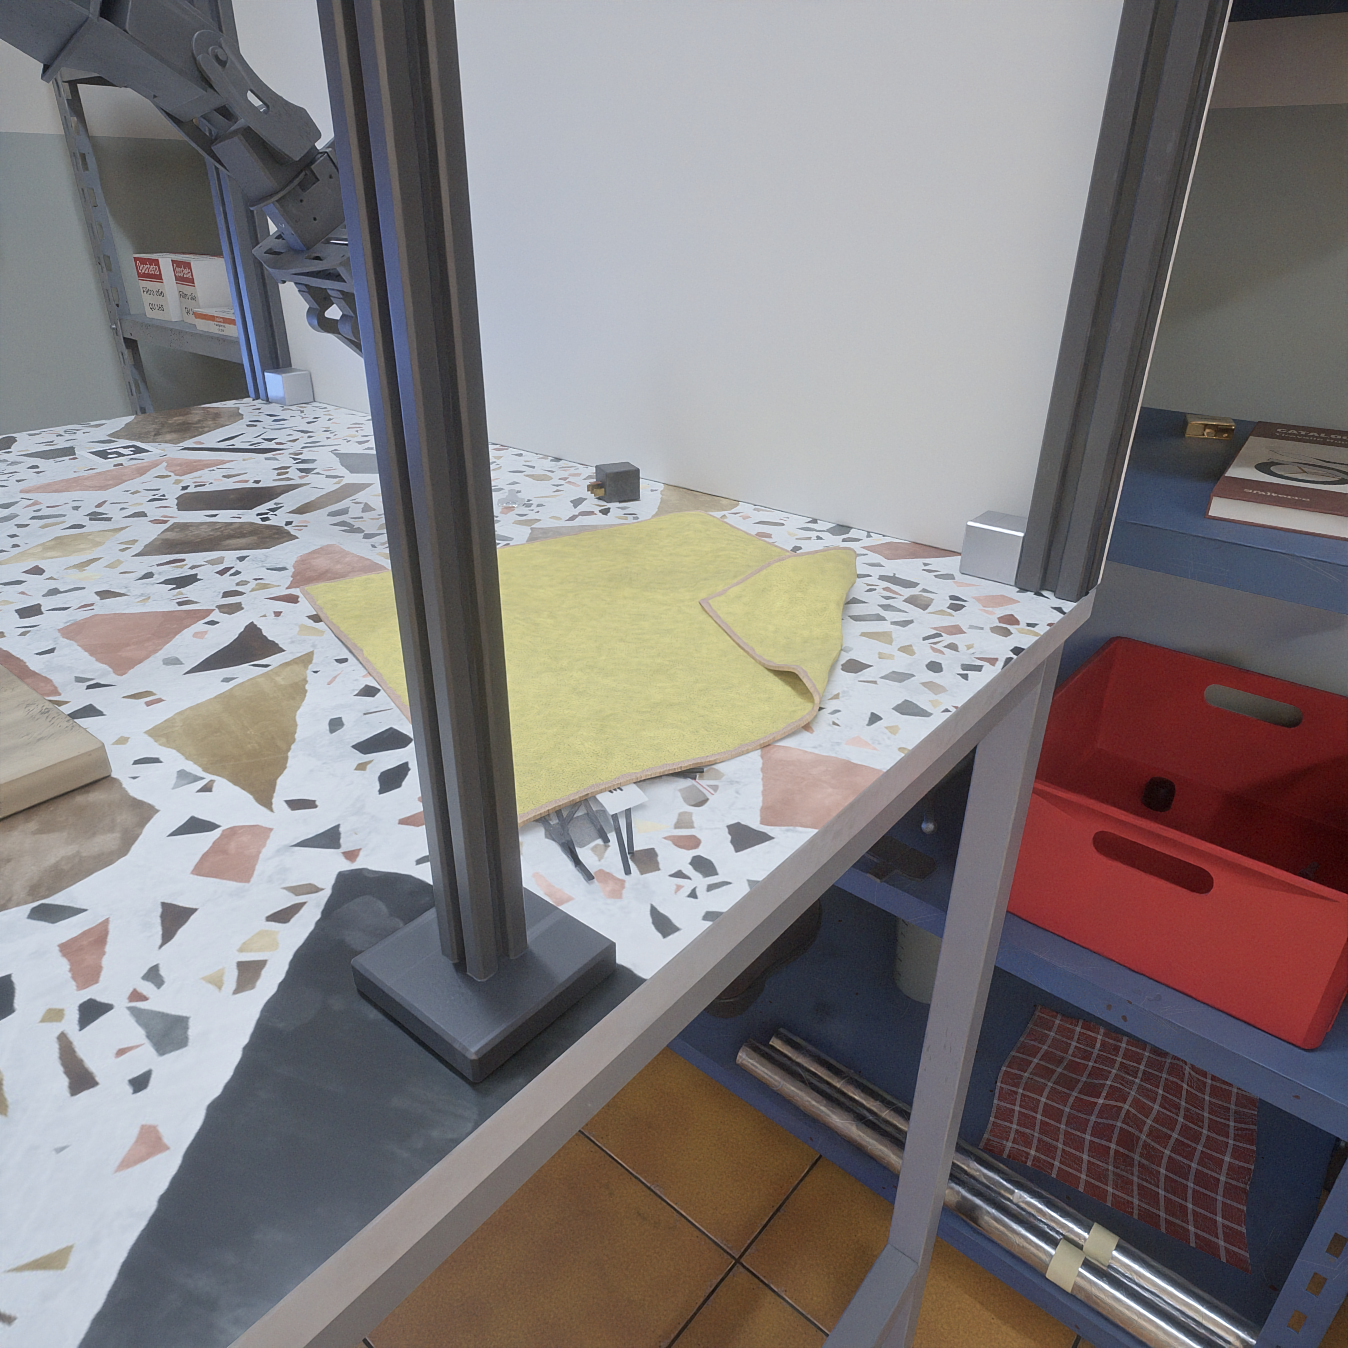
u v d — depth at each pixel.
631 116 0.719
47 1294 0.217
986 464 0.638
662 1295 1.081
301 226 0.577
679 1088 1.331
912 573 0.636
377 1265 0.240
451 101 0.195
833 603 0.543
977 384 0.623
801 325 0.689
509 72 0.778
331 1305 0.231
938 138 0.586
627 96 0.715
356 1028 0.286
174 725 0.446
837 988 1.341
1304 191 0.889
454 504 0.232
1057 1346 1.037
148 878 0.348
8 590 0.593
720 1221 1.159
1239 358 0.967
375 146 0.190
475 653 0.251
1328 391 0.928
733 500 0.783
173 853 0.361
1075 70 0.529
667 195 0.723
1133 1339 0.933
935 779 0.507
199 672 0.495
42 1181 0.241
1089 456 0.556
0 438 0.947
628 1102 1.309
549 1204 1.176
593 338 0.819
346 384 1.075
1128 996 0.801
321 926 0.326
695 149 0.695
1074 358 0.543
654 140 0.714
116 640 0.529
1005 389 0.613
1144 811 1.034
